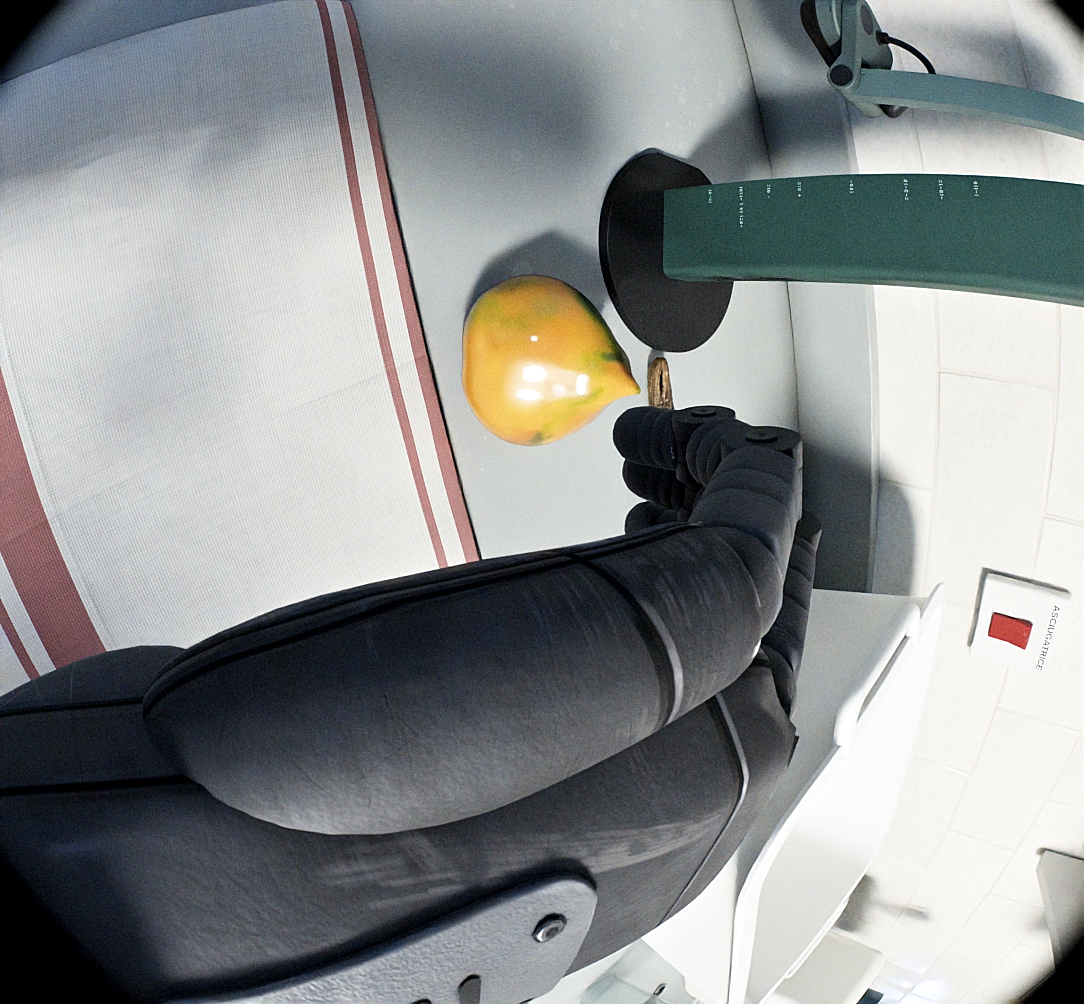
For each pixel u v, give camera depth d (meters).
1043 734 0.417
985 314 0.364
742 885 0.267
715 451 0.090
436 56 0.238
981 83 0.194
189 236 0.187
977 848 0.504
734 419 0.097
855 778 0.521
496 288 0.263
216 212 0.191
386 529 0.267
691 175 0.356
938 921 0.574
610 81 0.308
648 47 0.322
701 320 0.384
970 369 0.391
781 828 0.253
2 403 0.149
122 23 0.141
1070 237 0.180
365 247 0.236
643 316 0.347
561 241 0.309
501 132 0.271
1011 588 0.407
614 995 0.543
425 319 0.268
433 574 0.050
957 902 0.542
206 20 0.160
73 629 0.179
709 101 0.368
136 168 0.165
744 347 0.435
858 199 0.256
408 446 0.268
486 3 0.246
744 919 0.260
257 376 0.217
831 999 0.482
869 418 0.455
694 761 0.052
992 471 0.404
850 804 0.539
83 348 0.169
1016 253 0.203
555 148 0.294
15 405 0.153
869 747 0.495
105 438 0.181
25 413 0.157
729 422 0.095
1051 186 0.180
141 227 0.173
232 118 0.184
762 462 0.077
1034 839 0.438
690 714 0.054
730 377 0.428
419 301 0.264
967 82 0.199
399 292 0.251
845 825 0.550
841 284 0.428
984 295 0.359
